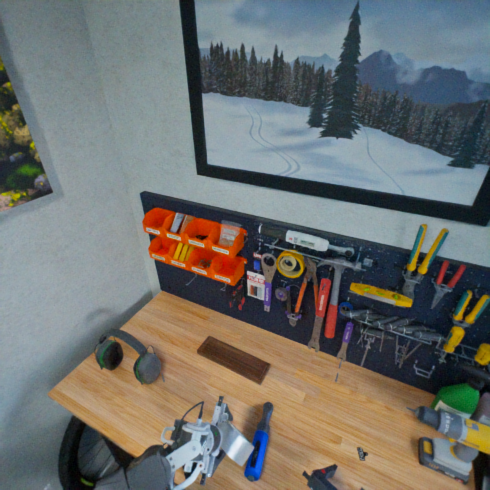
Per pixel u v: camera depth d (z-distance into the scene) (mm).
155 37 868
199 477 812
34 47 838
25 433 1101
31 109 868
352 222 871
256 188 964
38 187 904
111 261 1277
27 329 1014
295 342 1198
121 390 1027
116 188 1209
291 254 947
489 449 707
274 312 1172
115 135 1136
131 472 527
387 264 854
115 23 905
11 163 825
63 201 1021
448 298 821
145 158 1123
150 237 1300
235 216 1023
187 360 1128
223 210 1050
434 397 1002
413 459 847
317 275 987
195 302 1387
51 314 1082
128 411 965
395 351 994
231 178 960
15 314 966
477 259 765
